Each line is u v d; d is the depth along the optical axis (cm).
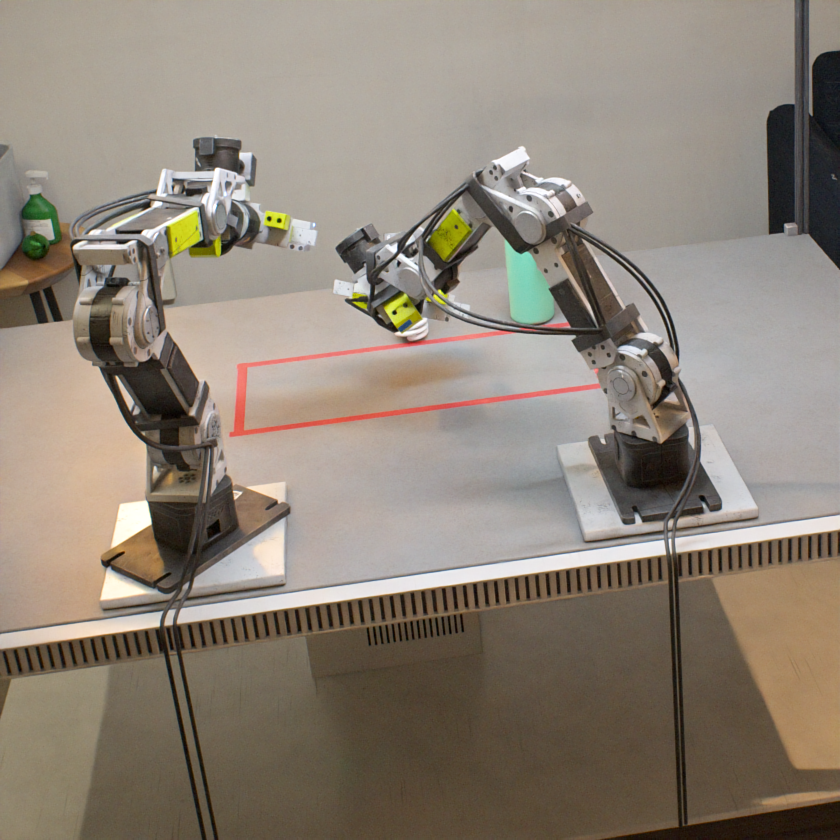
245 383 229.7
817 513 185.4
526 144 358.2
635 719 226.0
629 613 250.1
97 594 180.8
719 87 359.7
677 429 189.1
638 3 348.9
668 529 184.2
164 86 340.4
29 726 234.9
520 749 221.8
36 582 184.2
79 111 339.8
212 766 223.4
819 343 227.9
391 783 217.2
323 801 214.9
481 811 210.8
